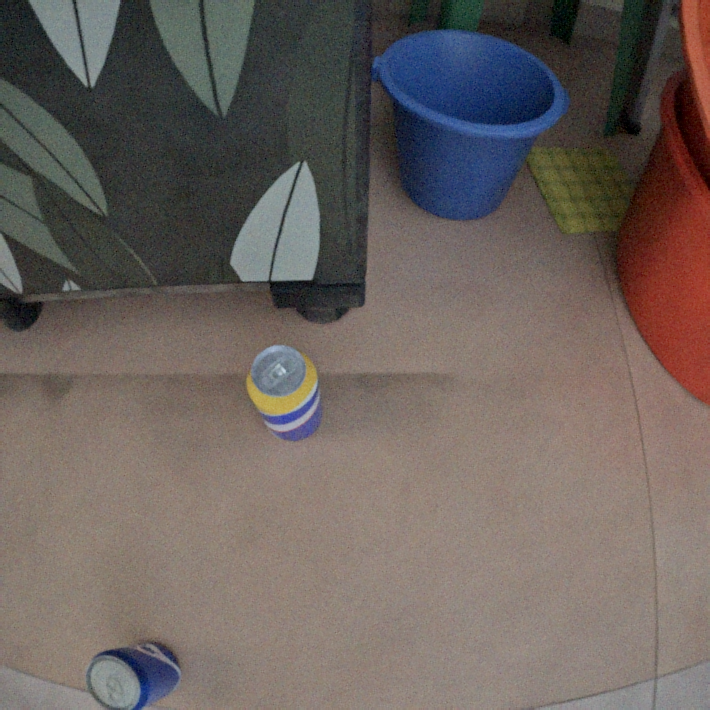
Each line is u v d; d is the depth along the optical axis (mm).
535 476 549
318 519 536
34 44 223
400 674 463
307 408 492
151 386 601
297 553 520
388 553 519
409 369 606
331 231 412
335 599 499
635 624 467
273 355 479
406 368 607
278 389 465
